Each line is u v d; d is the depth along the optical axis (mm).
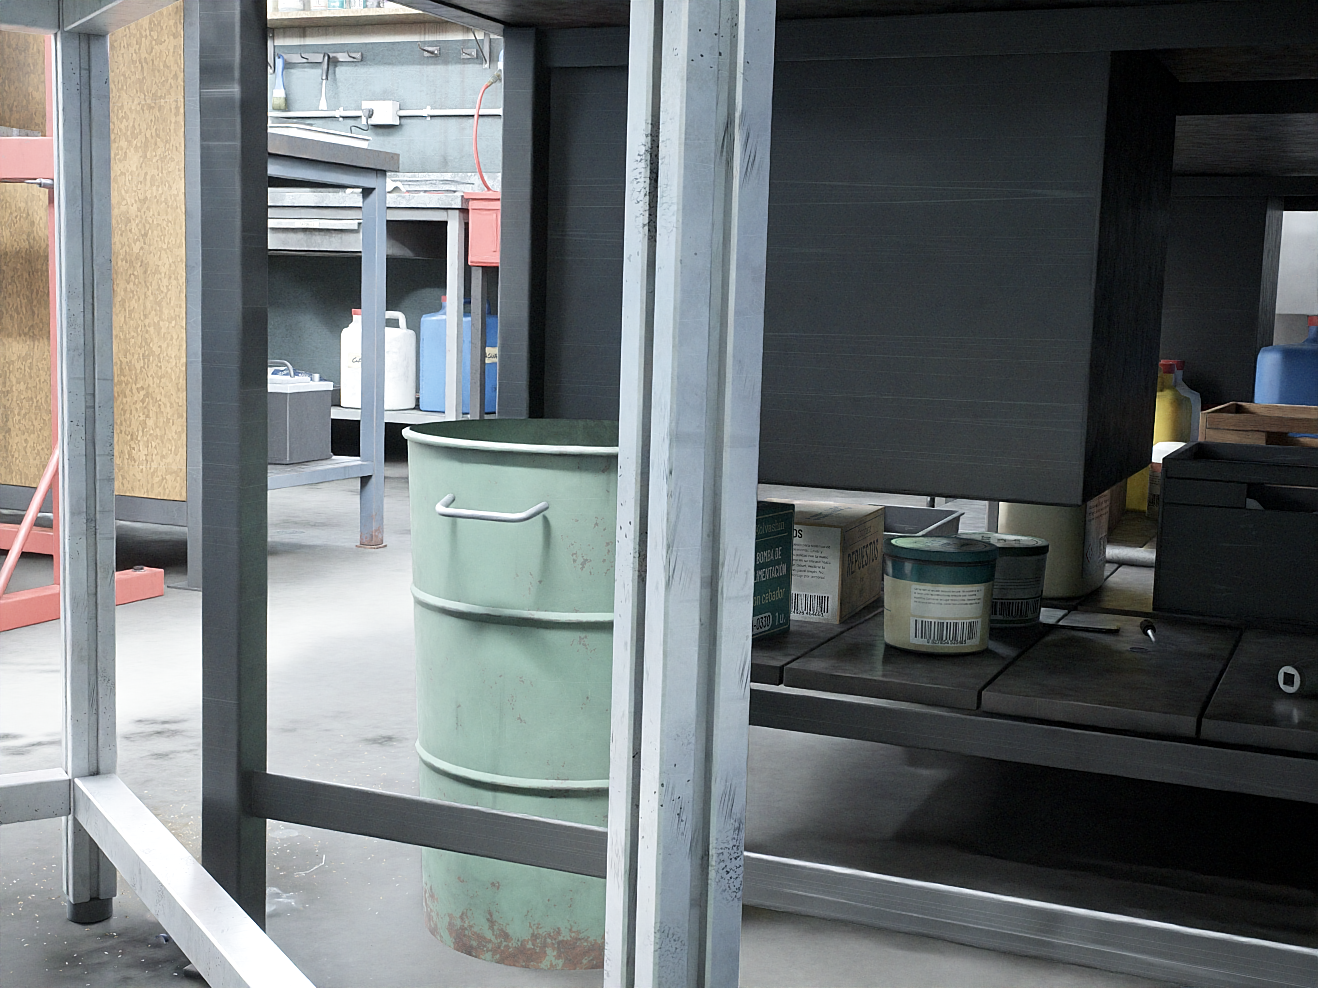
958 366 1684
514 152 1809
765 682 1800
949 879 1739
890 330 1708
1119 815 1978
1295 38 1512
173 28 3117
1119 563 2587
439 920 1528
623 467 648
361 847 1781
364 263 3741
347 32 6087
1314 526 2102
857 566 2104
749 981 1464
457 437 1644
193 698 2395
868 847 1831
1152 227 1955
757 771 2111
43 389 3325
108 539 1520
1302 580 2114
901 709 1718
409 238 5689
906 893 1208
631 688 650
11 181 2999
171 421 3210
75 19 1410
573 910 1467
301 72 6181
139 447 3246
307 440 3695
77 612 1514
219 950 1149
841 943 1557
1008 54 1635
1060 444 1652
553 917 1468
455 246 5336
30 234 3298
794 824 1903
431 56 5962
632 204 634
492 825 1340
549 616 1421
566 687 1433
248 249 1370
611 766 665
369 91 6076
